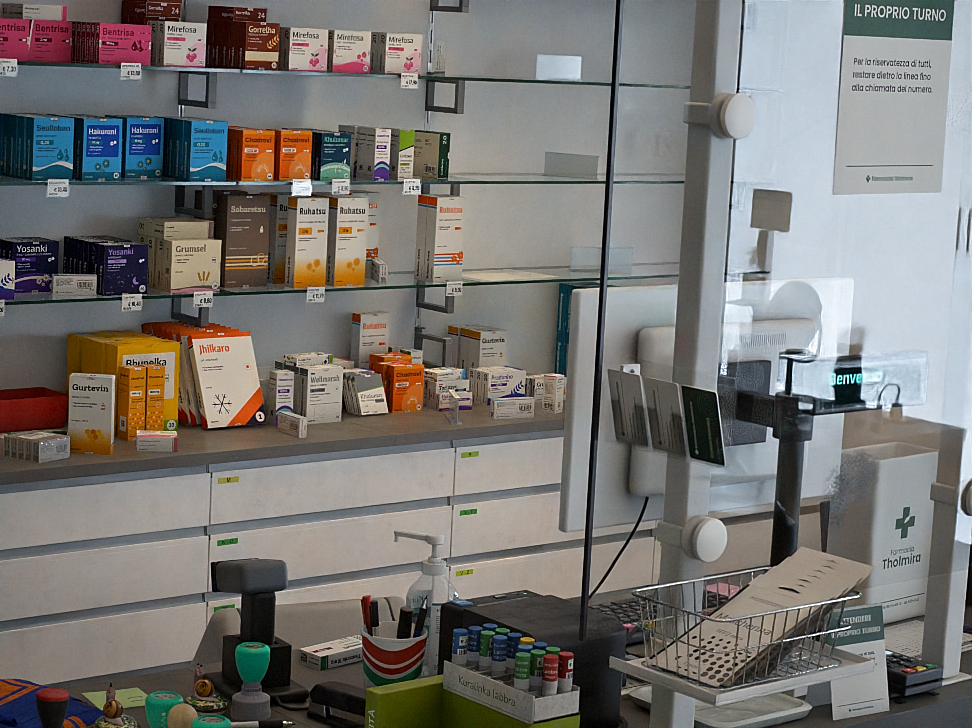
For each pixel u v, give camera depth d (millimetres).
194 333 4668
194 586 4389
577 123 5505
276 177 4700
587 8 5471
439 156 5025
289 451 4480
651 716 2673
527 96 5386
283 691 2749
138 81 4679
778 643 2490
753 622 2534
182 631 4386
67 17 4548
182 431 4567
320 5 4952
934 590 2984
